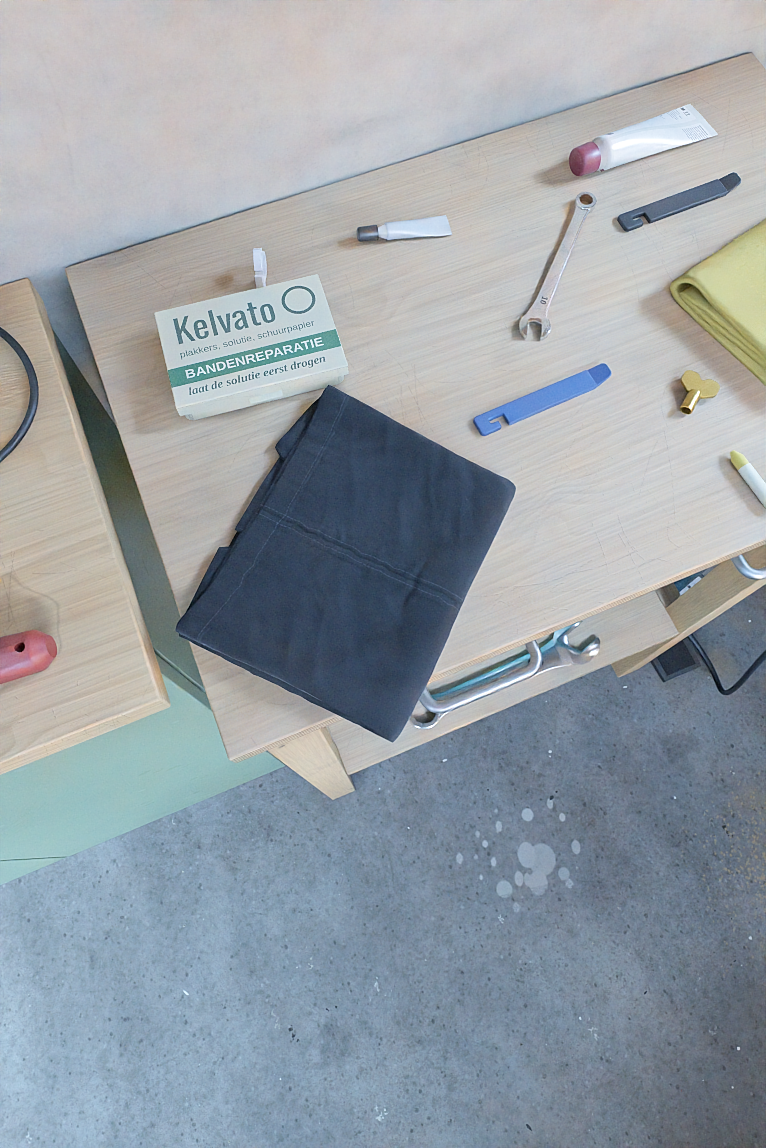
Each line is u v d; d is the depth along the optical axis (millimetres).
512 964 1233
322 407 537
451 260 598
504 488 514
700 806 1317
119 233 592
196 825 1306
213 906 1262
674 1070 1183
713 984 1223
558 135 643
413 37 542
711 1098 1170
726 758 1345
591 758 1345
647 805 1317
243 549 505
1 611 500
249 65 513
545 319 573
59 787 744
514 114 641
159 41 477
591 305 584
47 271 597
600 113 652
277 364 535
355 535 508
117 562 513
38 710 478
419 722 1040
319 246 603
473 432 546
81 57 467
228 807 1316
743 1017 1208
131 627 496
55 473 534
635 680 1392
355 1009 1211
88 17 449
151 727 676
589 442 543
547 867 1283
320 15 502
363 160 622
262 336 543
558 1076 1180
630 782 1331
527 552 514
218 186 589
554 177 628
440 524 510
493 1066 1184
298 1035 1199
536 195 621
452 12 537
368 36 528
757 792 1325
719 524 521
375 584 495
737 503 527
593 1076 1180
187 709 669
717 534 519
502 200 619
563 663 1074
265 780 1331
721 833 1302
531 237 606
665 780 1332
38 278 600
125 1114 1163
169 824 1306
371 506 516
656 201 613
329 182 628
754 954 1238
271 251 601
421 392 557
